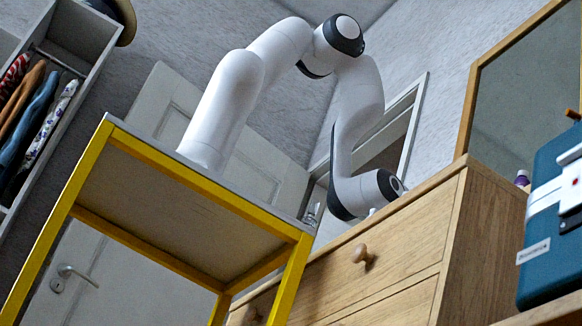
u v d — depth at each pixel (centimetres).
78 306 251.8
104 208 155.2
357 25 180.3
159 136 297.2
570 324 66.3
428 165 235.5
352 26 178.4
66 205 117.4
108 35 300.4
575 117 79.6
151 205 147.7
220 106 157.4
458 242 101.7
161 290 275.3
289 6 395.9
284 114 365.2
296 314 139.9
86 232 262.4
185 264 164.2
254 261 154.0
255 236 145.2
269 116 360.2
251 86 158.5
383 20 373.9
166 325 271.8
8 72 256.8
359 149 316.1
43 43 312.0
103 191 149.2
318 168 338.4
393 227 121.6
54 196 290.1
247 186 317.4
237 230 145.4
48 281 246.8
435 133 243.4
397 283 109.8
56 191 291.4
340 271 131.9
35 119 264.0
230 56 158.2
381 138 306.0
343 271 130.7
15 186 269.0
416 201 118.8
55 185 292.2
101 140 125.4
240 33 373.4
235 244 150.4
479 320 97.8
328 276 135.7
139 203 148.6
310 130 369.0
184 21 359.3
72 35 306.9
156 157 129.6
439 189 113.6
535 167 81.1
